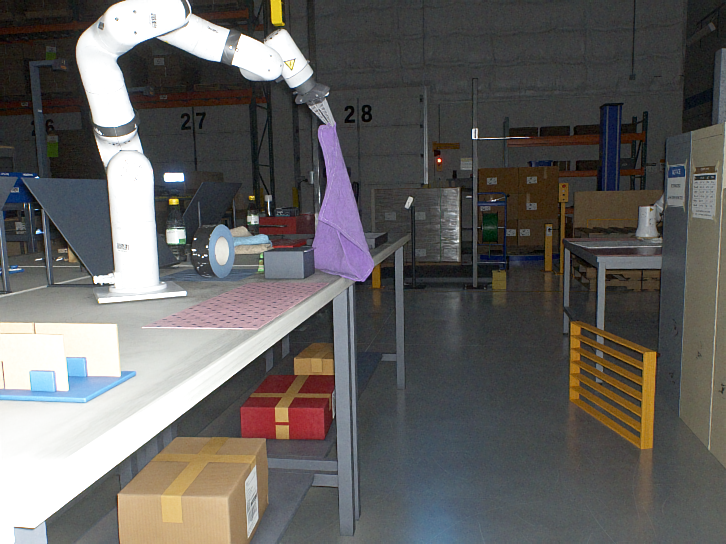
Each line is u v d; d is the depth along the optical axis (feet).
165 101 44.985
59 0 42.337
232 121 46.320
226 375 2.945
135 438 2.157
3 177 4.902
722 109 9.390
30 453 1.873
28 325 2.624
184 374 2.665
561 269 26.428
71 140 38.785
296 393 8.078
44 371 2.394
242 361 3.147
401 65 43.922
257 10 44.887
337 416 6.503
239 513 5.076
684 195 9.587
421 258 28.635
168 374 2.671
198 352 3.034
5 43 46.744
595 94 42.104
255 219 11.314
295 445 7.423
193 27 4.802
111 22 4.275
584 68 41.795
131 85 42.393
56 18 42.444
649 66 41.126
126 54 42.276
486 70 42.868
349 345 6.458
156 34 4.470
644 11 40.711
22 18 43.683
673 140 10.139
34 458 1.836
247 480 5.290
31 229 15.170
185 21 4.586
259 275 5.857
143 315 4.013
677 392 9.948
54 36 45.563
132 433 2.138
